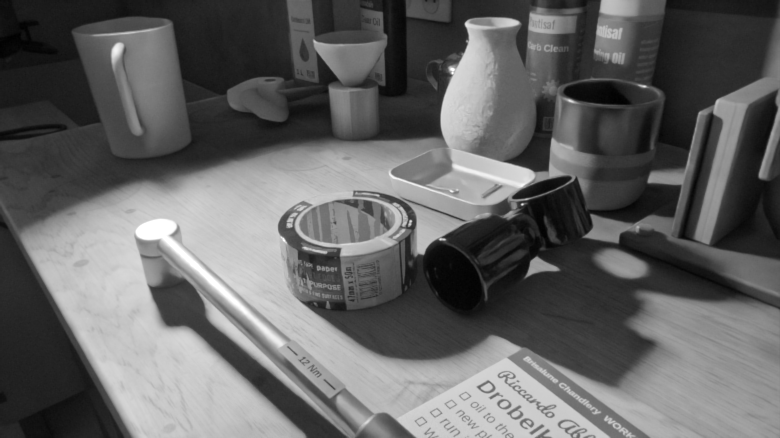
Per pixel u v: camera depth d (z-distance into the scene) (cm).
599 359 37.1
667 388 34.7
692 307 41.6
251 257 49.6
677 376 35.6
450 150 64.0
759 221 49.9
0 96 185.1
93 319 42.6
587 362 36.9
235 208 58.1
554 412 33.1
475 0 86.9
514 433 31.8
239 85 87.5
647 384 35.1
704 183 45.0
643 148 50.7
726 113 42.1
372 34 74.3
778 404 33.4
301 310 42.8
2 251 120.4
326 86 85.4
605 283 44.5
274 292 44.9
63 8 197.4
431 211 56.2
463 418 32.9
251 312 36.5
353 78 71.3
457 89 63.9
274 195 60.5
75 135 79.6
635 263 46.9
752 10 59.8
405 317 41.6
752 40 60.7
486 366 36.9
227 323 41.6
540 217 45.6
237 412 34.1
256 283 46.1
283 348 33.7
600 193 52.6
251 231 53.7
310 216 47.1
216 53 163.8
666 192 58.2
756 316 40.4
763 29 59.6
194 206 58.8
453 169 63.8
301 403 34.6
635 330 39.6
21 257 123.2
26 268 124.6
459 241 39.1
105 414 130.5
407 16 98.1
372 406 34.2
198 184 63.6
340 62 69.1
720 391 34.4
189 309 43.3
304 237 42.8
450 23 92.3
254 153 71.3
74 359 132.8
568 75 69.2
